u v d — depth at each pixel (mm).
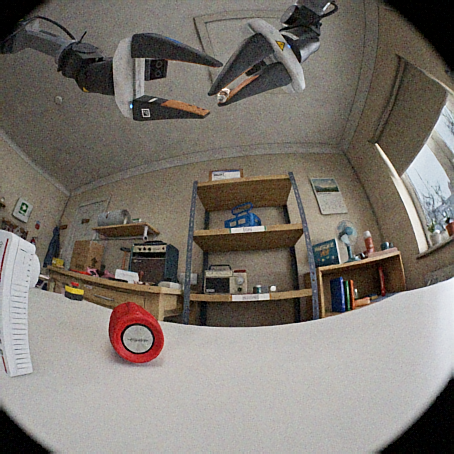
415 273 525
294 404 65
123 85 136
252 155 1701
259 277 1159
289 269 1131
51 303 286
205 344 275
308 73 810
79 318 269
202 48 730
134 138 1534
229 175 1165
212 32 596
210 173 1200
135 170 1996
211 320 1089
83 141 1421
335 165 1428
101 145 1542
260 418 57
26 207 1347
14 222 1165
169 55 103
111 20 321
